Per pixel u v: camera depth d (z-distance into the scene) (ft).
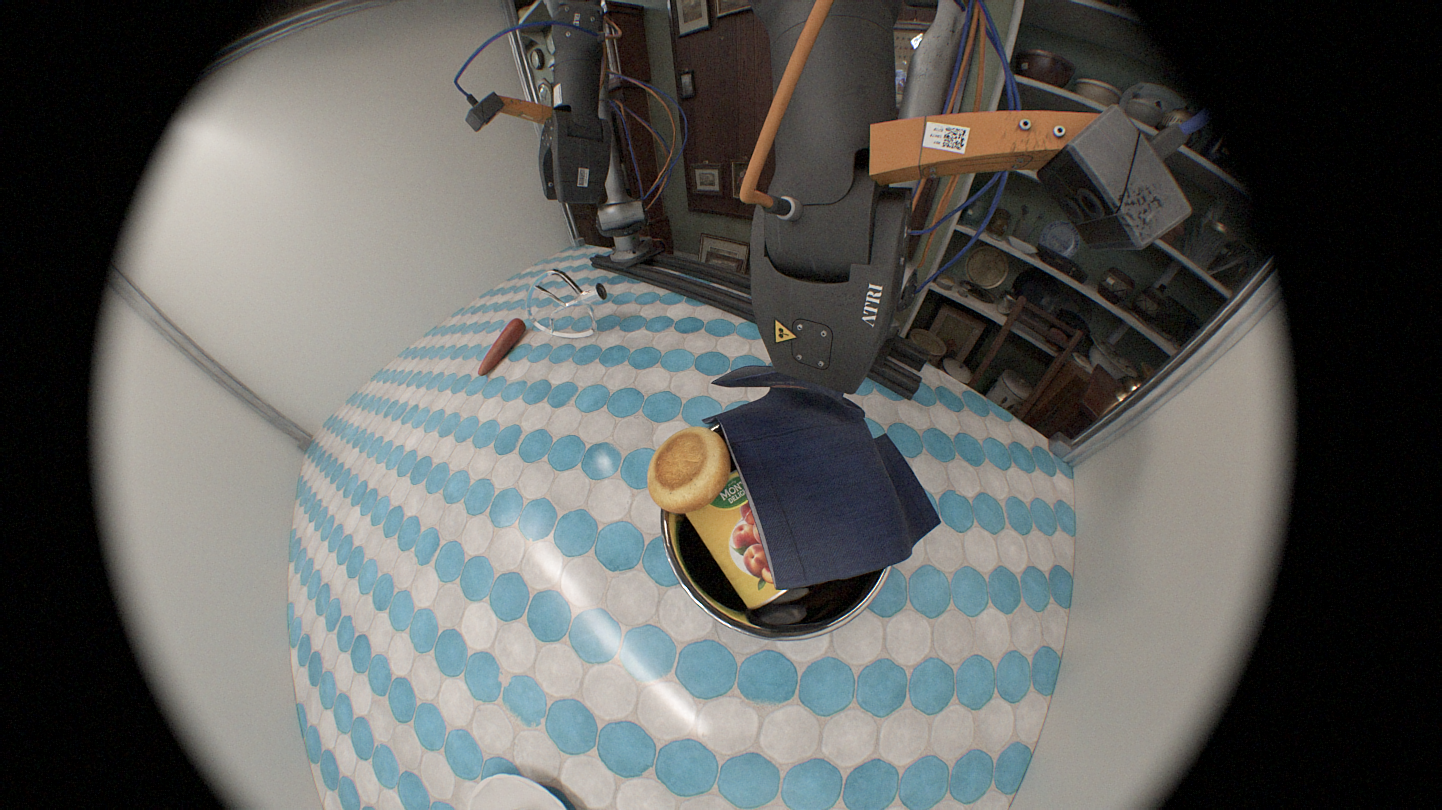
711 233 6.213
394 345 1.960
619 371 1.445
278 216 0.686
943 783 0.336
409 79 0.832
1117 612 0.310
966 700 0.470
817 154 0.302
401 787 0.334
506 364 1.616
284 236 0.789
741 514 0.695
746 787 0.452
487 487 1.096
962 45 0.254
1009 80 0.228
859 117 0.247
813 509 0.717
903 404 1.167
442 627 0.735
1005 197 2.066
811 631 0.539
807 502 0.731
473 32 0.865
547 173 0.987
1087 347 2.157
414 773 0.383
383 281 1.619
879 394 1.214
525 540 0.949
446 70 0.966
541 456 1.173
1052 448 0.878
